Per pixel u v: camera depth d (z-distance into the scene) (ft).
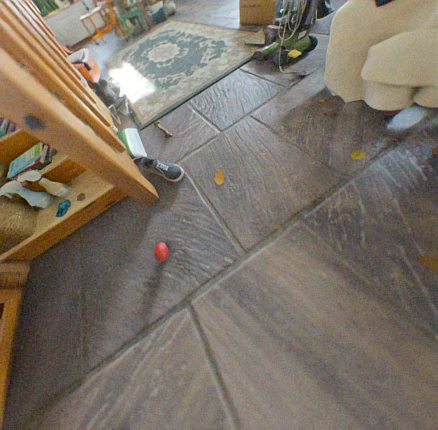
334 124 2.852
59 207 2.874
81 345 2.170
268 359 1.625
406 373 1.361
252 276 2.027
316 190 2.350
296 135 2.962
